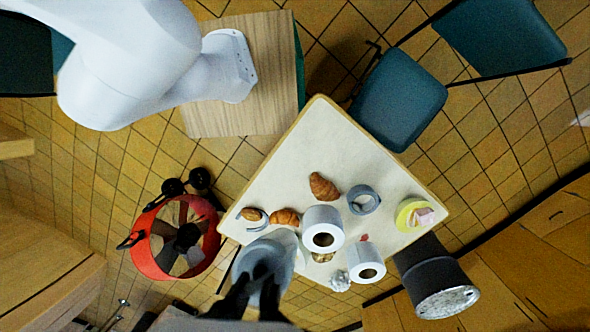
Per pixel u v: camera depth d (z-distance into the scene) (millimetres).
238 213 649
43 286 1678
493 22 357
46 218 1959
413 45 997
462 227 1601
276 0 935
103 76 161
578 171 1253
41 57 538
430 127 1206
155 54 166
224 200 1574
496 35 380
